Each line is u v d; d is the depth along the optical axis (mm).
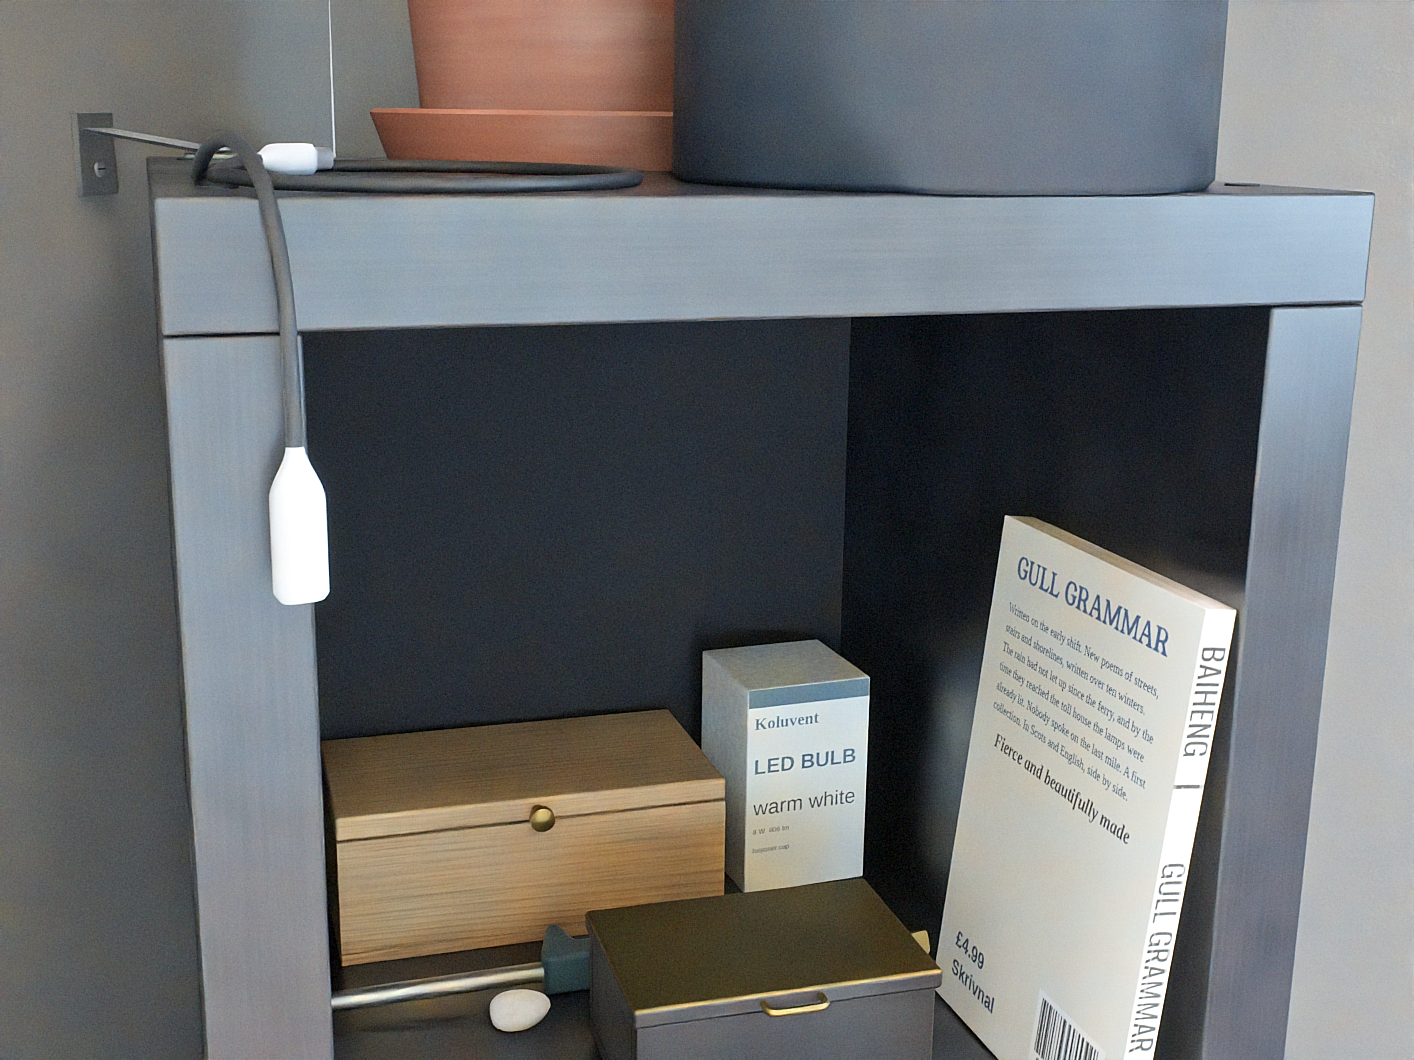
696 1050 662
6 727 768
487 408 876
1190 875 647
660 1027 655
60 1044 827
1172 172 551
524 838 813
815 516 948
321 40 1030
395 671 894
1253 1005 648
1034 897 705
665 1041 657
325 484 859
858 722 880
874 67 524
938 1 515
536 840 815
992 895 738
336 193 489
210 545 486
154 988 911
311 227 474
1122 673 651
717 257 513
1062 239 548
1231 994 643
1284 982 650
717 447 921
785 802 876
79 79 790
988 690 749
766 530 941
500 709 917
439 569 888
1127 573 651
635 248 505
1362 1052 1041
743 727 864
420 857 800
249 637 496
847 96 529
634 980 670
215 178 516
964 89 519
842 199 521
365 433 860
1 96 735
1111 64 526
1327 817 1012
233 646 495
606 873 830
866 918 724
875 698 927
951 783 843
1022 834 716
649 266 507
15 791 778
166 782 909
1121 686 651
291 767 509
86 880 840
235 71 931
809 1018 673
